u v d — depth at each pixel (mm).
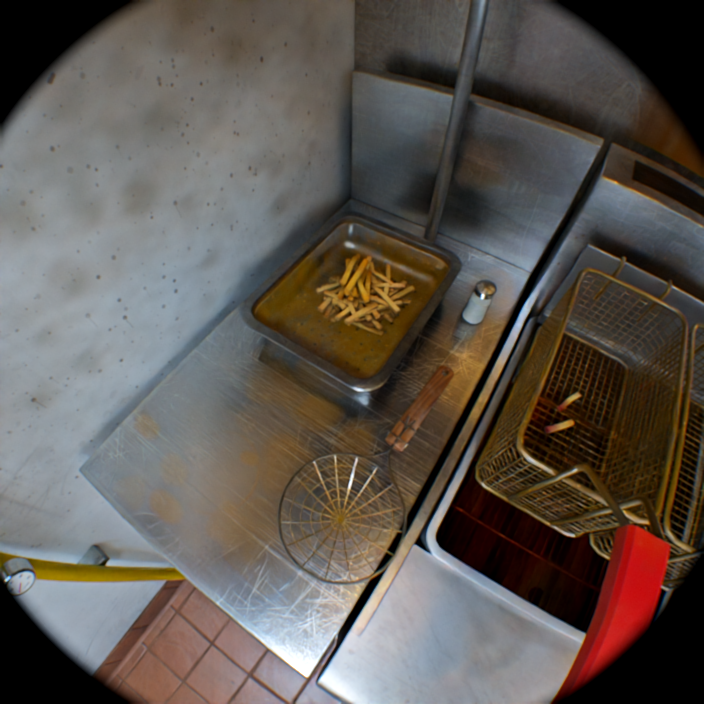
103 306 463
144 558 874
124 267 463
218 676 1009
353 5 553
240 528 454
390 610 407
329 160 746
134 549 812
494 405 541
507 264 698
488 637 389
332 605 407
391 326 620
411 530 452
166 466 496
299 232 786
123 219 428
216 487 482
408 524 489
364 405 544
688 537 422
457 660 374
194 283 592
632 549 190
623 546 194
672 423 348
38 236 347
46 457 483
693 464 490
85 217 384
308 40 521
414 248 650
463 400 546
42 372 424
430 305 562
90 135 341
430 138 602
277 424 529
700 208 389
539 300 612
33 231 340
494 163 571
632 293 472
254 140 546
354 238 709
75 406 494
